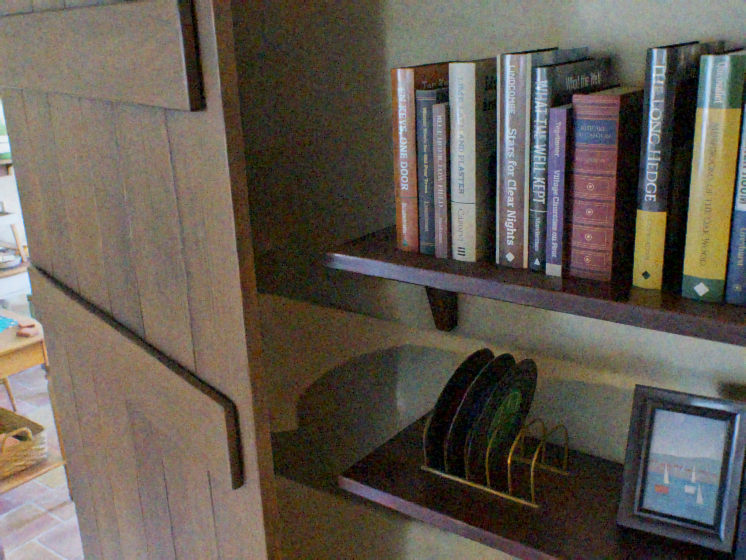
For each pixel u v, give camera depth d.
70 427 1.844
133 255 1.263
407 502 1.045
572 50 0.907
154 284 1.215
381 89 1.185
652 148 0.779
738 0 0.870
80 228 1.447
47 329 1.726
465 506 1.026
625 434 1.096
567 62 0.893
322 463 1.496
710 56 0.717
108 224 1.321
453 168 0.916
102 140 1.255
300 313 1.421
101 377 1.481
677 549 0.927
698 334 0.750
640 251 0.815
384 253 0.986
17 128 1.632
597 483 1.063
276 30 1.277
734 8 0.874
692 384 1.019
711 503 0.929
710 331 0.742
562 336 1.114
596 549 0.933
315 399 1.459
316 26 1.226
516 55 0.837
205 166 0.987
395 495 1.058
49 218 1.593
